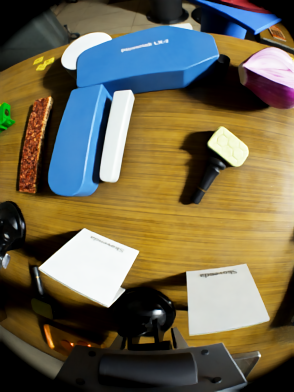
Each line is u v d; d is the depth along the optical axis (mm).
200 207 189
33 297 213
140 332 139
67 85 211
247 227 182
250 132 183
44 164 211
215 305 137
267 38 863
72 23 1238
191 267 188
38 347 215
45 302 196
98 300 123
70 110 169
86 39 172
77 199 204
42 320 212
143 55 160
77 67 169
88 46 171
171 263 191
